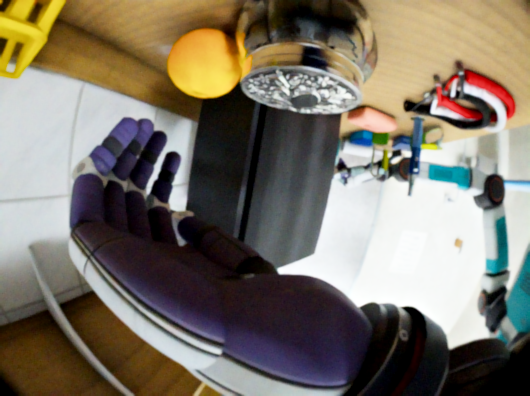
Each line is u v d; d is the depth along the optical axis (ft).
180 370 0.445
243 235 0.735
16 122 0.339
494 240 0.723
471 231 2.477
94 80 0.600
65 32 0.391
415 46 0.366
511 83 0.188
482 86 0.290
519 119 0.267
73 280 0.597
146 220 0.338
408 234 3.091
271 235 0.820
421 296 2.834
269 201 0.779
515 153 1.705
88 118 0.653
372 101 0.880
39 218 0.466
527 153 1.241
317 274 2.382
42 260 0.454
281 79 0.345
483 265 2.173
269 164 0.749
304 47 0.295
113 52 0.638
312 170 0.937
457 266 2.545
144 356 0.456
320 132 0.939
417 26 0.290
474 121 0.483
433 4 0.195
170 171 0.450
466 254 2.474
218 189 0.799
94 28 0.471
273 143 0.746
